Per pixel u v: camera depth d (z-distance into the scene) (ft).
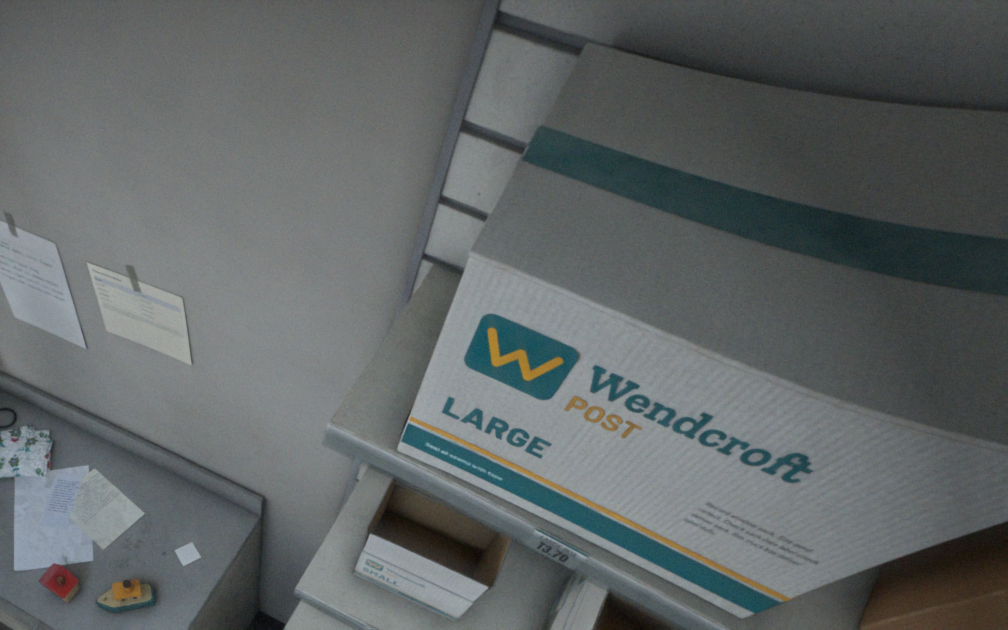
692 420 1.326
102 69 2.341
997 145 1.356
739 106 1.425
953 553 1.695
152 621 4.871
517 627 3.399
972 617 1.607
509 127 1.774
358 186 2.245
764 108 1.421
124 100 2.408
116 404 4.843
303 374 3.418
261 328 3.251
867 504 1.299
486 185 1.950
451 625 3.394
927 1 1.336
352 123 2.048
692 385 1.258
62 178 2.955
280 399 3.732
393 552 3.013
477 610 3.427
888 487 1.247
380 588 3.457
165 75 2.233
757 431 1.272
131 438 5.124
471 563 3.509
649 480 1.547
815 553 1.473
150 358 4.034
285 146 2.245
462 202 2.041
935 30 1.356
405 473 2.046
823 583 1.541
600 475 1.625
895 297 1.227
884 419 1.136
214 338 3.523
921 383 1.153
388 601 3.433
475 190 1.983
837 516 1.356
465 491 1.959
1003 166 1.336
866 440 1.185
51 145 2.802
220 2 1.940
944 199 1.313
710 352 1.176
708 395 1.259
